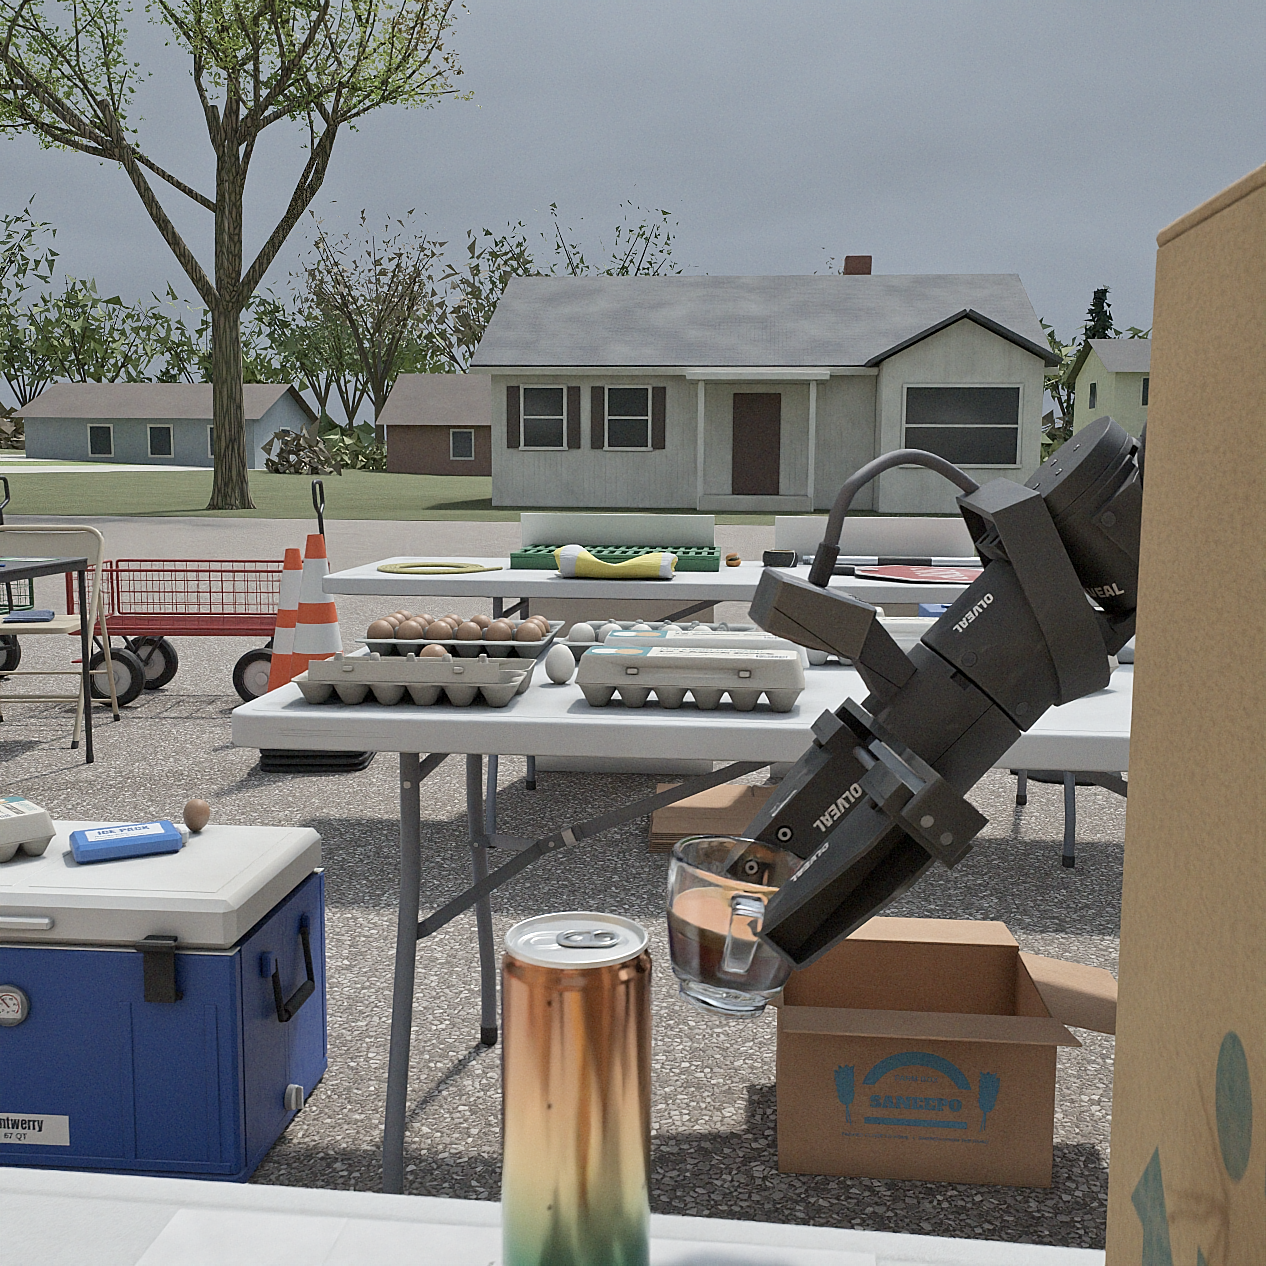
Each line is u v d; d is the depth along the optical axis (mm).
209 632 5587
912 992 2266
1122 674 2046
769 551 3990
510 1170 497
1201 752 264
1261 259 237
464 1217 579
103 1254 552
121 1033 1918
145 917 1895
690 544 4213
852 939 2264
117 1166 1943
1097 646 532
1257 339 237
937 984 2260
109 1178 609
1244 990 237
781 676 1700
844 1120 1996
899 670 547
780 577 533
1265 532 231
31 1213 582
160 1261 546
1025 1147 1976
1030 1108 1968
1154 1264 292
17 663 6340
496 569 3808
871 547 4161
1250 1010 233
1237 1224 239
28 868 2030
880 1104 1987
